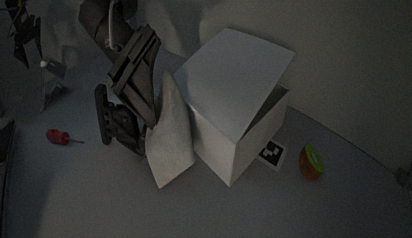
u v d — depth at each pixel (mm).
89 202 239
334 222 209
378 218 186
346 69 304
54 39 595
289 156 321
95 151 323
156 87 522
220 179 288
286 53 306
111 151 326
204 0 541
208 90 303
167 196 263
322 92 370
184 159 251
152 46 255
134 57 229
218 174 290
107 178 278
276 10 389
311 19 332
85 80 588
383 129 257
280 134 370
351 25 262
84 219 216
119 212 235
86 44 746
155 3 731
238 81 294
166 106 285
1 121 388
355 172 273
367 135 297
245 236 216
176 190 271
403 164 217
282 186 272
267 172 296
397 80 203
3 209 161
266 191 267
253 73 294
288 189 267
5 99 443
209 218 238
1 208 159
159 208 247
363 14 230
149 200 255
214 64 339
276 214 236
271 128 333
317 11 313
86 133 363
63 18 599
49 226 191
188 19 625
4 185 196
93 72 642
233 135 240
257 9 427
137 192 264
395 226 159
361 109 298
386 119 246
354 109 313
